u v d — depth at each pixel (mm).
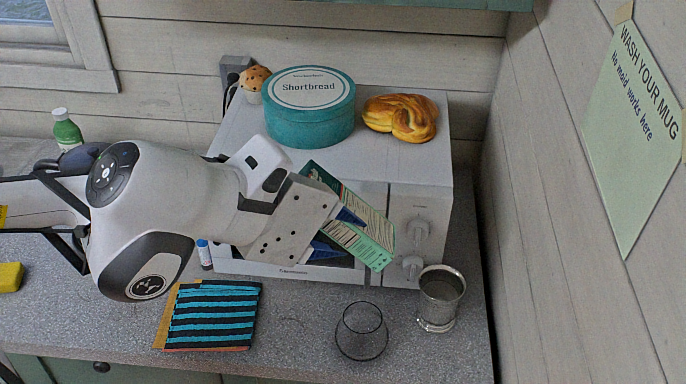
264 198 626
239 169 634
